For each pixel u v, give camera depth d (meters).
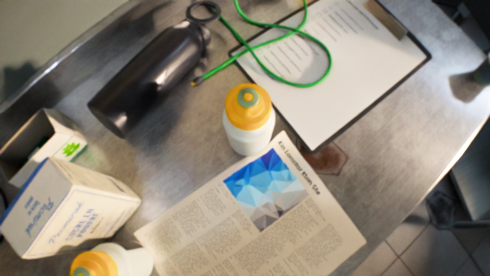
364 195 0.425
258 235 0.415
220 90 0.475
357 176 0.433
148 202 0.431
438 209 1.269
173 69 0.415
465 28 1.540
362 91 0.463
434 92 0.466
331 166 0.438
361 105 0.457
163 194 0.434
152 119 0.465
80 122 0.468
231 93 0.324
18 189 0.440
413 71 0.473
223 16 0.513
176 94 0.475
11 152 0.407
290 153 0.443
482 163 1.147
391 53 0.481
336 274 0.397
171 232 0.419
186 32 0.424
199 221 0.422
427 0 0.520
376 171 0.434
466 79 0.472
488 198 1.104
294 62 0.479
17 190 0.440
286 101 0.461
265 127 0.352
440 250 1.219
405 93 0.466
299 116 0.454
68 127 0.418
